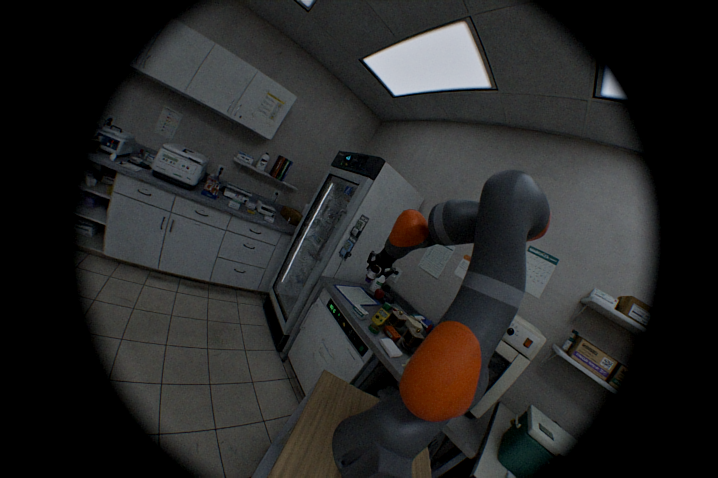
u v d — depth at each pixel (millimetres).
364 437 355
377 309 1287
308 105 1986
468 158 1549
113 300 820
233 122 1629
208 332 1233
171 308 1163
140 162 1017
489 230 342
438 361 299
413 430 332
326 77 1929
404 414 364
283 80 1703
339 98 2140
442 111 1702
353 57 1514
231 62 1156
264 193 2156
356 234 1315
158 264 1246
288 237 1937
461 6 641
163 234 1204
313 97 1971
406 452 306
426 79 1399
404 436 322
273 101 1524
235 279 1759
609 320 624
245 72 1263
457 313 348
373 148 2542
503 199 320
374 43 1228
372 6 876
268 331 1662
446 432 532
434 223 540
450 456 858
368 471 279
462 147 1617
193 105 1326
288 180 2262
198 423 649
